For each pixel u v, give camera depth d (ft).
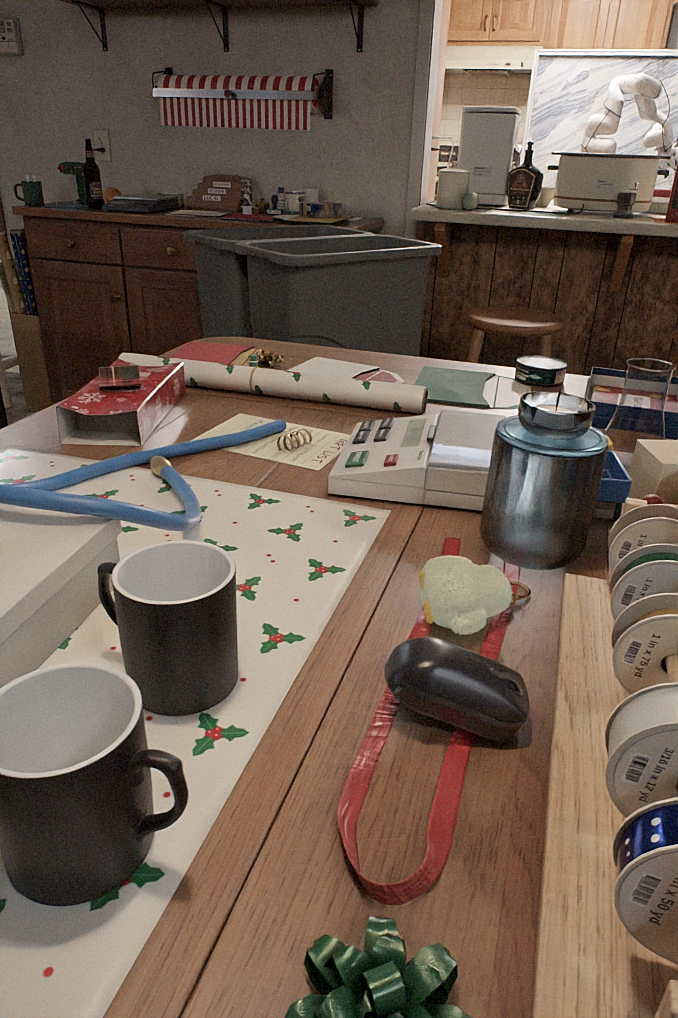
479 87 17.734
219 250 6.252
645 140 12.362
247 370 3.606
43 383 10.206
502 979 1.129
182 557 1.709
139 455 2.809
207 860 1.298
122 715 1.311
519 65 16.084
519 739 1.589
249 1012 1.075
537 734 1.605
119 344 9.262
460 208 8.427
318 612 1.990
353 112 8.645
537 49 14.872
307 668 1.779
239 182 9.287
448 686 1.526
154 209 8.647
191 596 1.758
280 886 1.258
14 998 1.079
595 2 15.520
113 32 9.082
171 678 1.556
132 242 8.598
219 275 6.372
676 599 1.438
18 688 1.250
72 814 1.113
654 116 11.973
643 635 1.407
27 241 9.093
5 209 10.618
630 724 1.171
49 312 9.373
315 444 3.087
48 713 1.311
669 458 2.493
